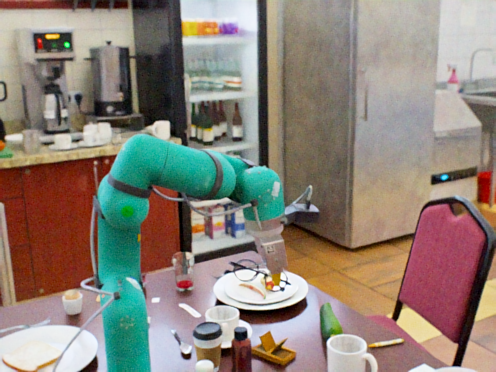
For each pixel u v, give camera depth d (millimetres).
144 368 1082
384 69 3841
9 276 2454
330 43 3901
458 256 1922
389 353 1409
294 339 1479
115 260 1143
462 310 1885
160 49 3427
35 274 3122
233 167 1120
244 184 1064
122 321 1036
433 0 3931
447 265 1967
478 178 5127
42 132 3349
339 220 4096
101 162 3180
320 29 3968
